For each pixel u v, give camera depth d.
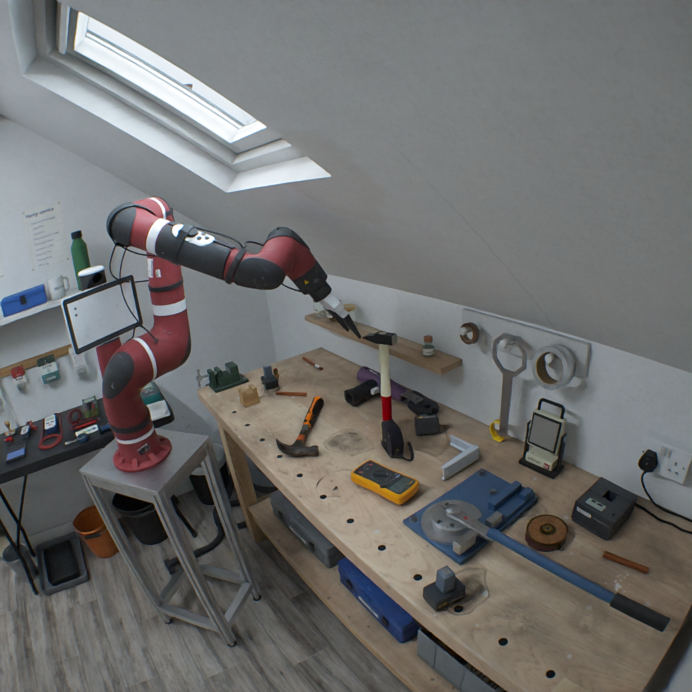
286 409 1.561
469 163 0.545
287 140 0.738
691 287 0.477
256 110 0.662
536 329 1.066
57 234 1.700
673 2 0.151
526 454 1.107
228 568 1.886
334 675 1.325
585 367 0.966
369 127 0.576
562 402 1.071
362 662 1.373
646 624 0.514
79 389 1.953
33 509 1.893
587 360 0.961
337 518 1.026
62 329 1.834
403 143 0.579
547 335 1.040
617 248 0.525
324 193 0.934
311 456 1.282
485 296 1.086
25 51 0.686
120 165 1.511
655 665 0.474
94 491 1.254
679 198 0.347
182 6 0.407
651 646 0.517
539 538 0.838
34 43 0.705
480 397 1.330
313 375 1.805
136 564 1.419
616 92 0.279
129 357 1.118
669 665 0.593
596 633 0.594
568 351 0.969
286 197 1.083
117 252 1.909
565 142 0.392
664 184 0.346
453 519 0.919
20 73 0.774
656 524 0.797
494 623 0.683
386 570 0.855
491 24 0.286
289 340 2.368
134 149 1.200
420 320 1.464
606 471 0.989
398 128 0.545
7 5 0.418
